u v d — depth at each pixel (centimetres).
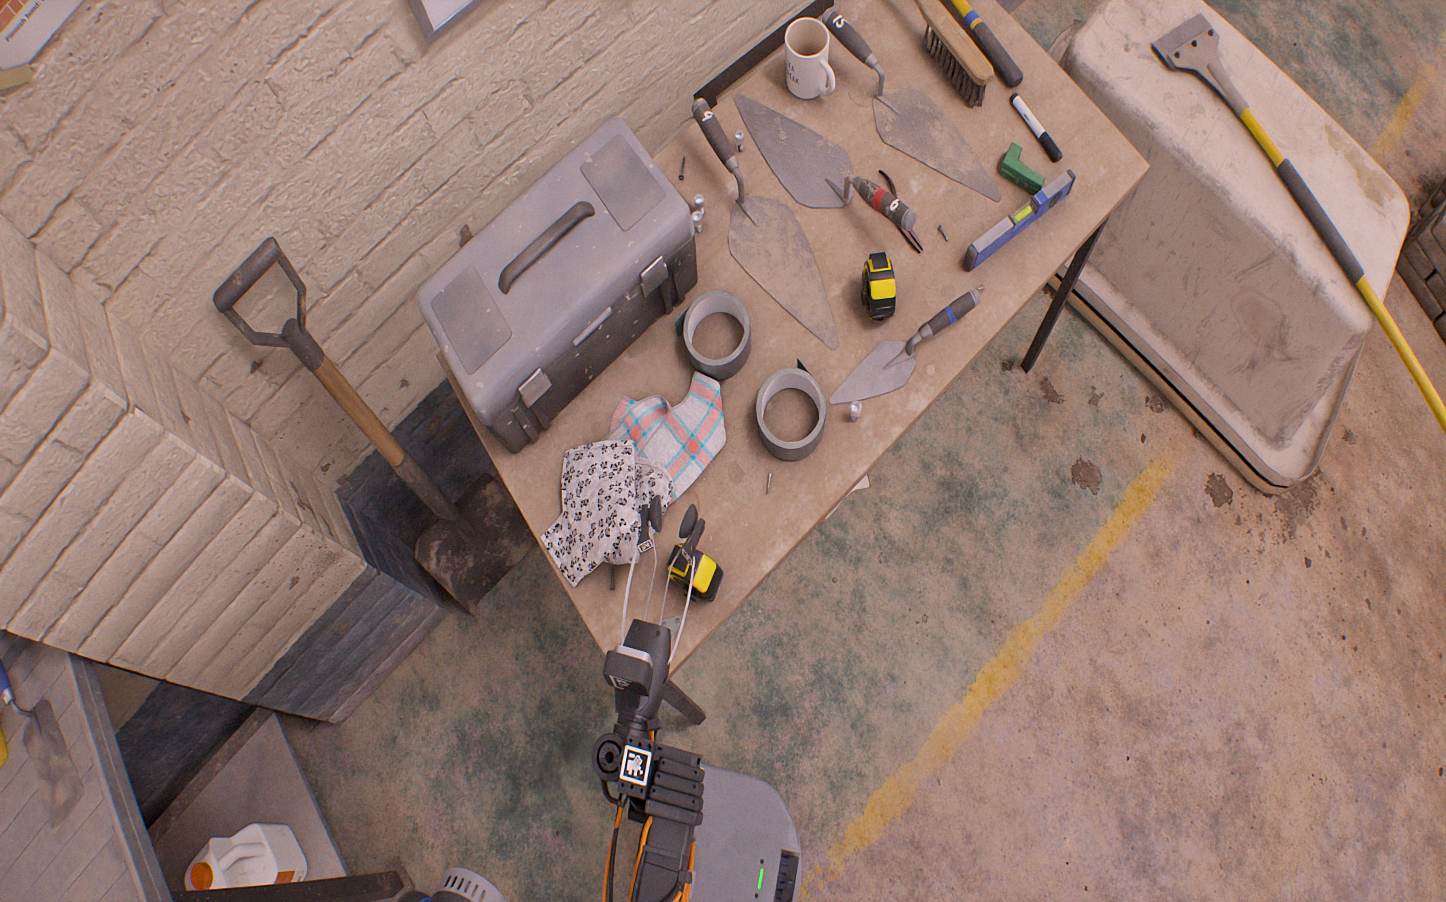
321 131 102.4
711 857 160.9
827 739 183.3
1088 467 201.6
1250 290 174.4
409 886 171.4
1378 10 254.0
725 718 184.5
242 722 176.2
